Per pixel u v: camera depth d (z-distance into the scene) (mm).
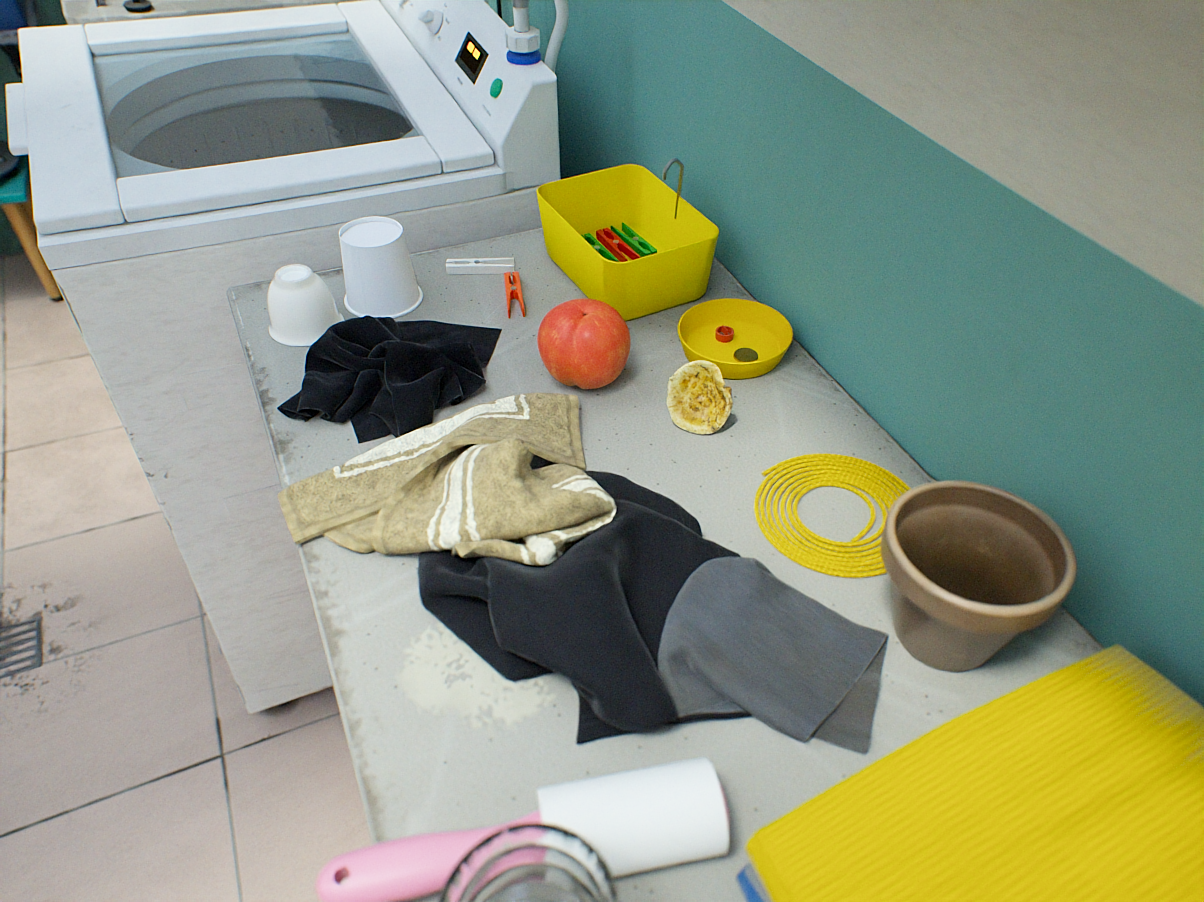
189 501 1273
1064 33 599
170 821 1498
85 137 1141
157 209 1042
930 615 617
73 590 1822
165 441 1204
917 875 505
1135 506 642
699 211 1099
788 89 875
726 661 659
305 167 1105
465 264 1047
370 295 970
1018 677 676
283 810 1508
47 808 1517
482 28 1222
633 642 645
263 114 1486
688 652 654
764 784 614
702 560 734
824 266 894
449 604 701
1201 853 517
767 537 764
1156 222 574
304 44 1427
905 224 774
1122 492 648
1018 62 635
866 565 745
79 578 1842
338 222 1115
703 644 663
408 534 728
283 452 837
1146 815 530
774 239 963
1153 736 567
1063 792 540
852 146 811
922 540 688
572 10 1288
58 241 1018
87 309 1069
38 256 2414
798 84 859
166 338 1123
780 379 920
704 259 979
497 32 1211
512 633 641
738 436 858
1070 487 688
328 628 700
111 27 1386
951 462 800
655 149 1163
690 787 556
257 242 1094
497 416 829
